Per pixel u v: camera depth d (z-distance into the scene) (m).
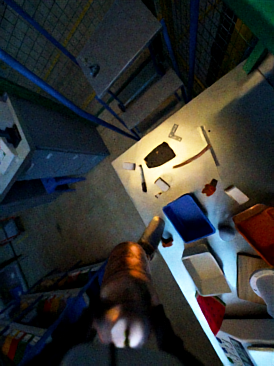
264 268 0.390
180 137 0.468
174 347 0.105
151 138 0.521
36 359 0.086
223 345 0.445
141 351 0.092
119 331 0.129
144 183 0.542
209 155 0.438
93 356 0.083
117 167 0.610
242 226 0.415
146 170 0.546
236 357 0.413
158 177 0.526
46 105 1.058
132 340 0.129
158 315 0.142
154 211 0.551
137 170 0.565
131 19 0.596
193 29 0.390
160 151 0.491
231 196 0.401
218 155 0.426
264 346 0.360
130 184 0.589
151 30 0.563
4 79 0.769
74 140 1.169
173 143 0.485
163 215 0.535
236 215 0.413
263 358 0.346
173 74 0.766
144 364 0.083
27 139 0.776
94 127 1.659
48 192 1.579
